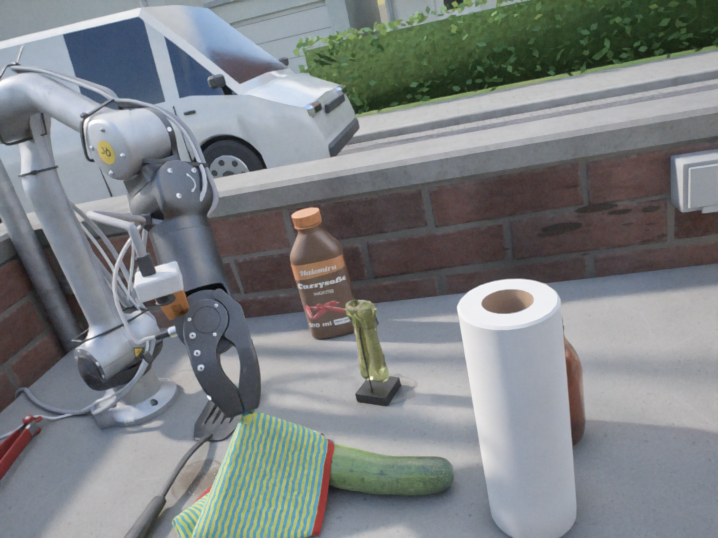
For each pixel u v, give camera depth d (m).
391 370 0.792
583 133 0.825
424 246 0.945
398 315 0.937
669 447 0.558
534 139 0.843
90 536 0.614
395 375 0.778
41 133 0.697
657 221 0.866
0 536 0.643
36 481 0.726
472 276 0.957
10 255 1.030
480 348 0.425
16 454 0.774
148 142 0.577
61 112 0.603
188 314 0.545
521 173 0.869
